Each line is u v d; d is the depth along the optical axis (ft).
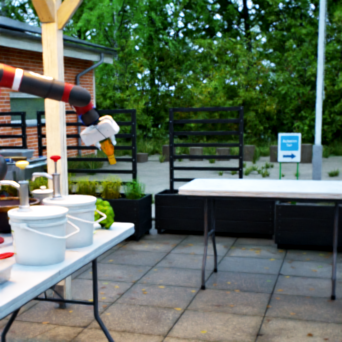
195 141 58.151
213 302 13.669
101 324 10.008
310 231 18.029
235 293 14.278
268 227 19.724
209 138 57.424
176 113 61.254
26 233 7.486
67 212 7.739
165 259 17.583
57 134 12.773
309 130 52.532
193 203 20.437
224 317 12.697
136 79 58.700
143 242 19.807
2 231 9.584
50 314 13.143
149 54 69.527
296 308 13.141
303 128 54.072
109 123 9.160
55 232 7.556
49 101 12.711
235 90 58.969
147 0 61.283
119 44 61.507
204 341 11.439
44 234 7.361
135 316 12.882
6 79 8.448
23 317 12.995
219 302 13.659
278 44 62.657
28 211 7.755
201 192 14.088
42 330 12.210
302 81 58.571
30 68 37.353
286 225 18.236
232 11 72.162
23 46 33.690
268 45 61.820
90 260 8.308
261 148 50.480
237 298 13.909
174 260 17.445
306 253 17.880
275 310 13.046
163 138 60.851
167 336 11.742
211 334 11.778
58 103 12.655
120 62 60.365
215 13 68.022
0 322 12.721
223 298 13.933
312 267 16.361
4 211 9.248
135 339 11.615
